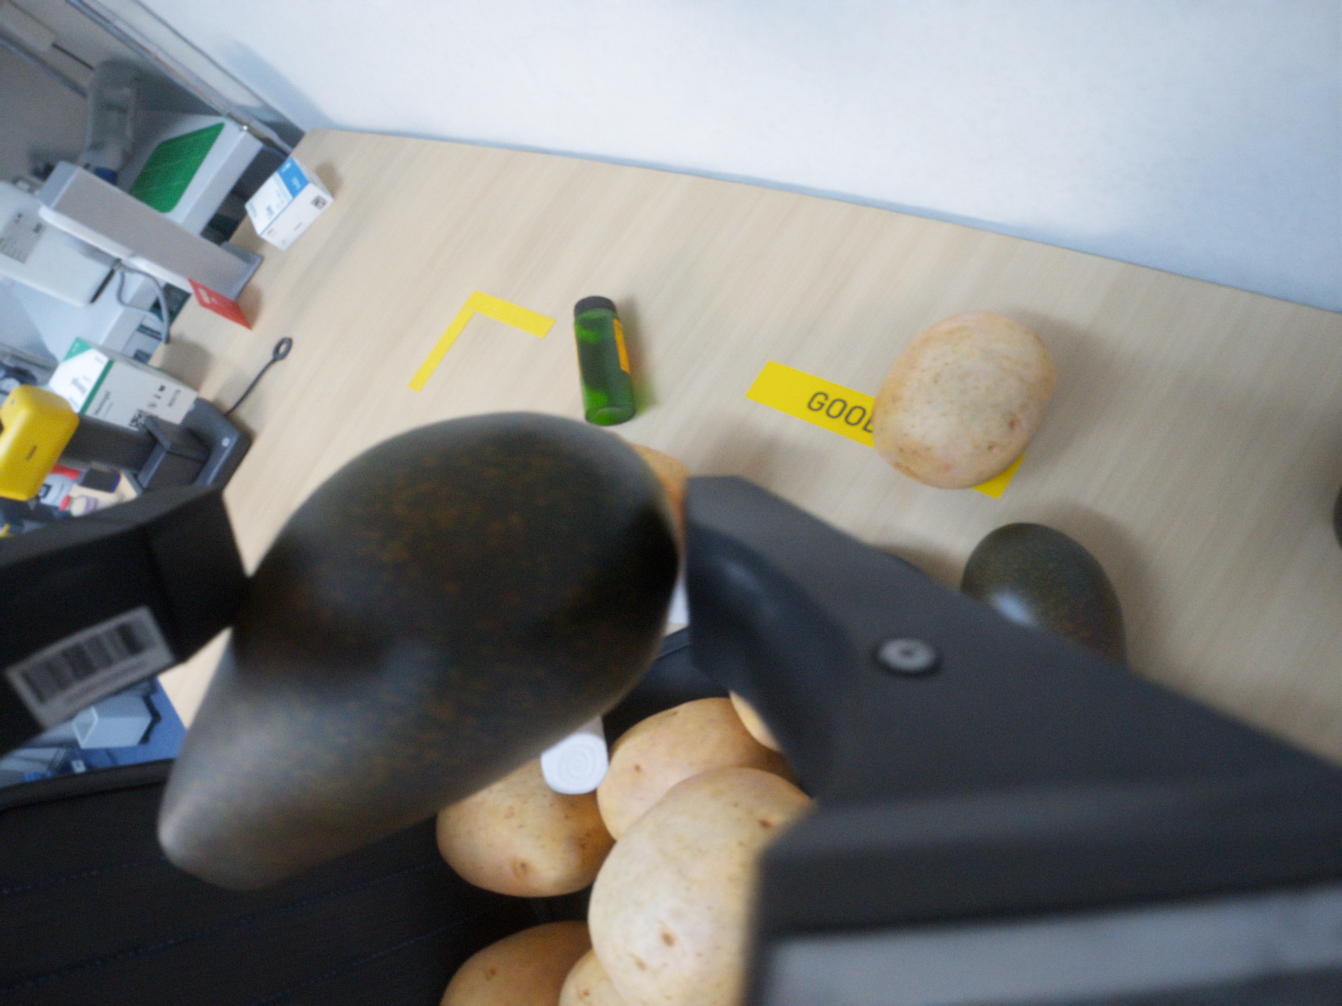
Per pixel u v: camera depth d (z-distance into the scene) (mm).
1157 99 232
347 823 90
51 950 188
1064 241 341
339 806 87
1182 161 252
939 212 377
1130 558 277
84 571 76
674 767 257
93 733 1819
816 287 391
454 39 453
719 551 79
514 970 253
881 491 337
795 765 69
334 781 84
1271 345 274
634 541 91
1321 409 259
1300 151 218
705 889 182
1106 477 291
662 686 347
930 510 324
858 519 338
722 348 407
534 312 492
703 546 81
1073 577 234
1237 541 260
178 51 792
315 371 606
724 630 82
